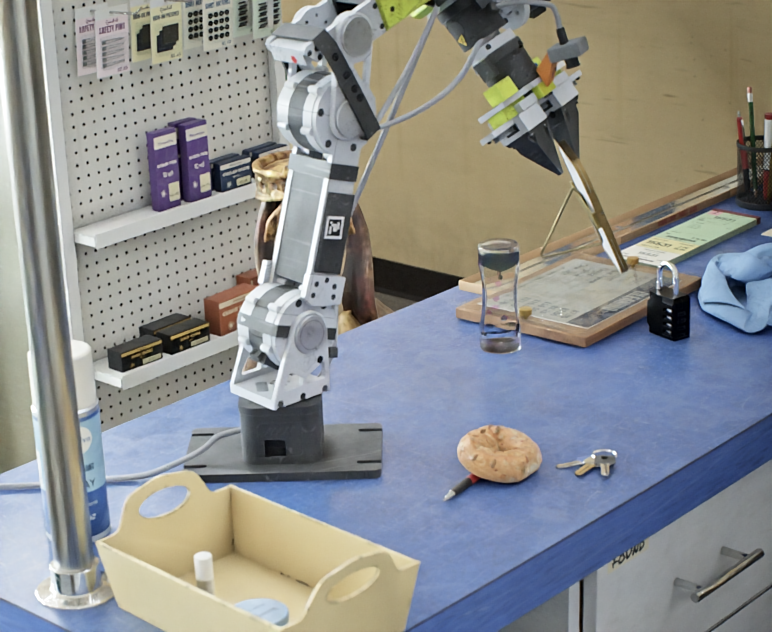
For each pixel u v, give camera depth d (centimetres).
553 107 203.0
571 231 480.4
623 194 464.4
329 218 191.9
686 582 199.3
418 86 503.5
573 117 204.2
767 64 421.8
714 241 260.4
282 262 196.6
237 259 394.9
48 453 168.7
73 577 172.4
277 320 192.2
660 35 441.2
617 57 452.6
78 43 348.0
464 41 200.6
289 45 187.2
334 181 191.7
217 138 383.0
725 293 232.6
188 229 383.0
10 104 156.9
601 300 236.4
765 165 276.7
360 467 195.1
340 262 194.4
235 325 383.3
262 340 194.0
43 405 167.0
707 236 261.6
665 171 452.8
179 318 380.7
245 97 385.9
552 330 227.9
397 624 162.8
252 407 195.4
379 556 156.9
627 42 449.0
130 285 375.3
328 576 153.4
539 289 242.0
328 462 196.9
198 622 161.6
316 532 170.5
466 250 509.2
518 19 203.4
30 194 159.5
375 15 189.3
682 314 225.1
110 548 168.1
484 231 502.3
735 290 239.7
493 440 194.6
